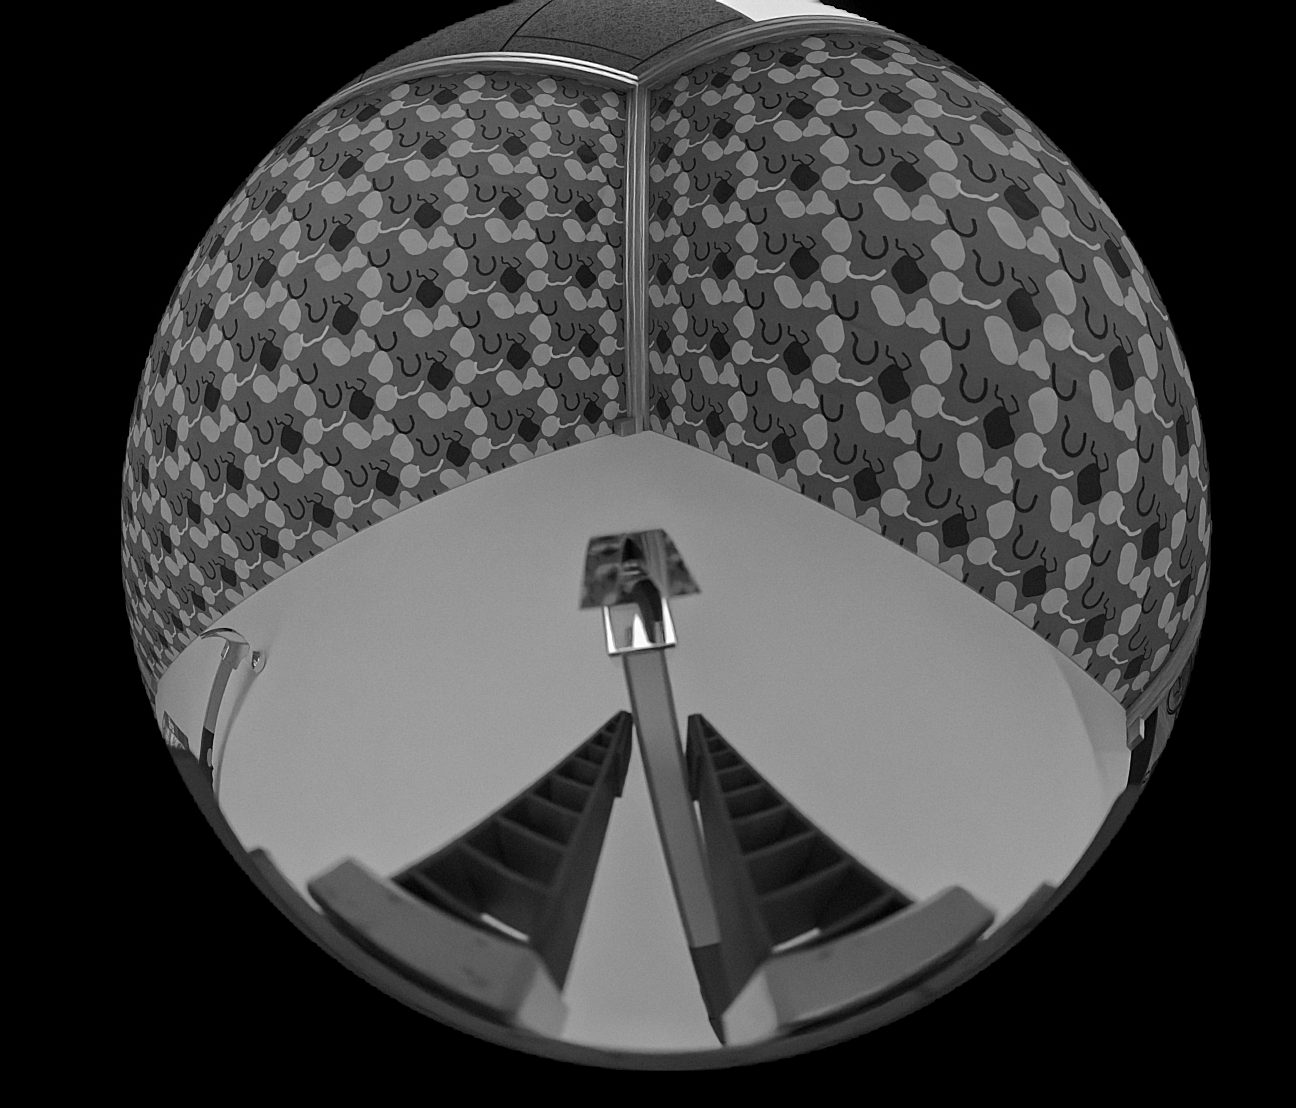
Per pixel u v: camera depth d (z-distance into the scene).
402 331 0.316
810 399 0.411
